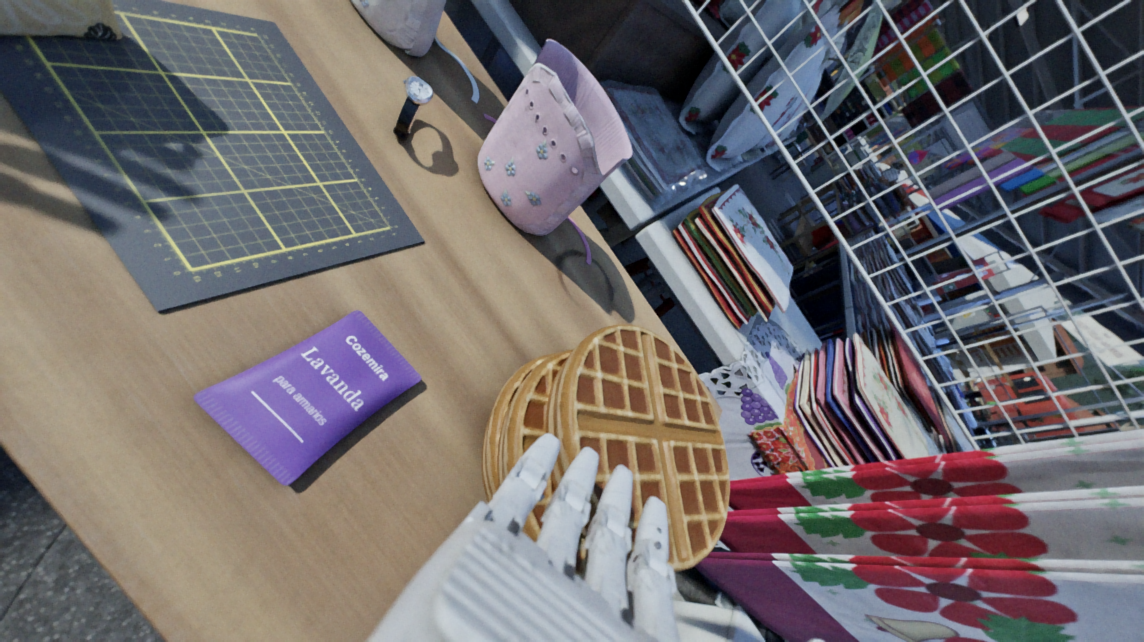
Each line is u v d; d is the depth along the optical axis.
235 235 0.238
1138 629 0.303
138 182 0.217
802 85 0.970
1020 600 0.334
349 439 0.235
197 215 0.229
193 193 0.233
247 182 0.256
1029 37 4.430
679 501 0.247
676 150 0.839
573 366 0.237
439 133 0.403
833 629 0.518
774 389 0.779
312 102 0.315
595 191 1.634
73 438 0.166
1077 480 0.384
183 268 0.214
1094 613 0.310
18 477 0.577
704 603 1.394
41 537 0.569
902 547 0.451
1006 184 2.611
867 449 0.740
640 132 0.739
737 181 4.613
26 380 0.164
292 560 0.196
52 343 0.173
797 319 1.114
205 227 0.229
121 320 0.191
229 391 0.200
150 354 0.193
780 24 0.871
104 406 0.176
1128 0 0.328
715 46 0.501
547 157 0.348
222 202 0.241
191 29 0.274
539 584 0.069
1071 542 0.352
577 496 0.144
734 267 0.720
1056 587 0.306
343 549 0.211
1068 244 5.111
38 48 0.212
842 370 0.798
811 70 0.943
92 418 0.172
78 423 0.169
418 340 0.291
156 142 0.231
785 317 1.044
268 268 0.243
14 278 0.174
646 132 0.758
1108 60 3.767
